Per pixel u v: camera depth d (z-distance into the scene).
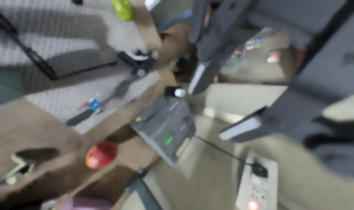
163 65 0.434
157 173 0.455
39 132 0.210
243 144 0.435
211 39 0.062
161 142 0.285
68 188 0.259
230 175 0.365
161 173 0.450
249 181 0.316
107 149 0.263
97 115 0.282
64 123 0.219
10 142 0.187
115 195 0.358
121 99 0.324
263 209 0.260
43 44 0.198
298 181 0.302
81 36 0.235
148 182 0.437
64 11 0.211
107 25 0.269
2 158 0.183
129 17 0.272
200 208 0.324
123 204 0.402
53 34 0.205
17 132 0.191
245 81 0.806
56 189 0.242
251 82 0.770
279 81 0.677
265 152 0.386
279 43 1.204
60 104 0.227
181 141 0.358
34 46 0.190
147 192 0.361
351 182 0.271
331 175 0.291
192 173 0.410
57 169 0.239
